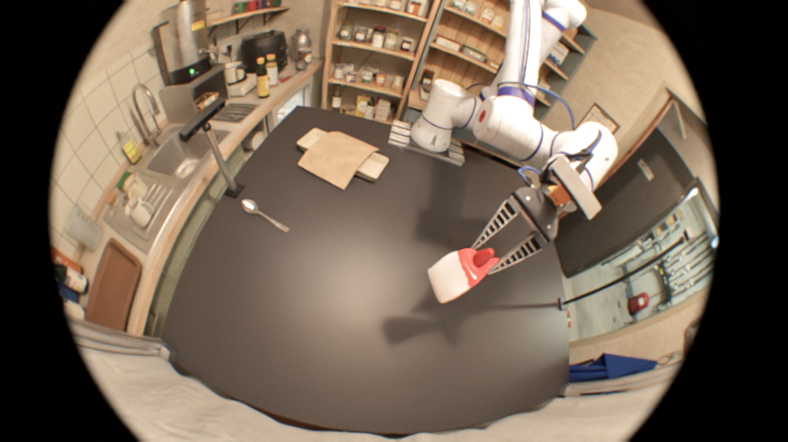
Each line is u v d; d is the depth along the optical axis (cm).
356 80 141.4
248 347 37.1
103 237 26.7
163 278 40.7
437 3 79.0
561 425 18.6
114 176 35.9
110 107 22.7
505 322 55.6
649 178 79.8
